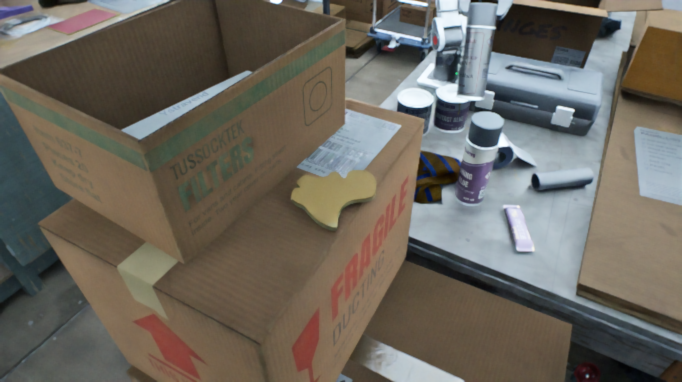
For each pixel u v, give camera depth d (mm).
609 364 1414
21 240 1701
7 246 1655
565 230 932
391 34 3336
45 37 1608
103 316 592
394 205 648
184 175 400
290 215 500
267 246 465
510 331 735
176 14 585
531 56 1498
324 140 600
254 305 411
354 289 599
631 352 830
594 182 1047
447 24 1299
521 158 1115
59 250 506
